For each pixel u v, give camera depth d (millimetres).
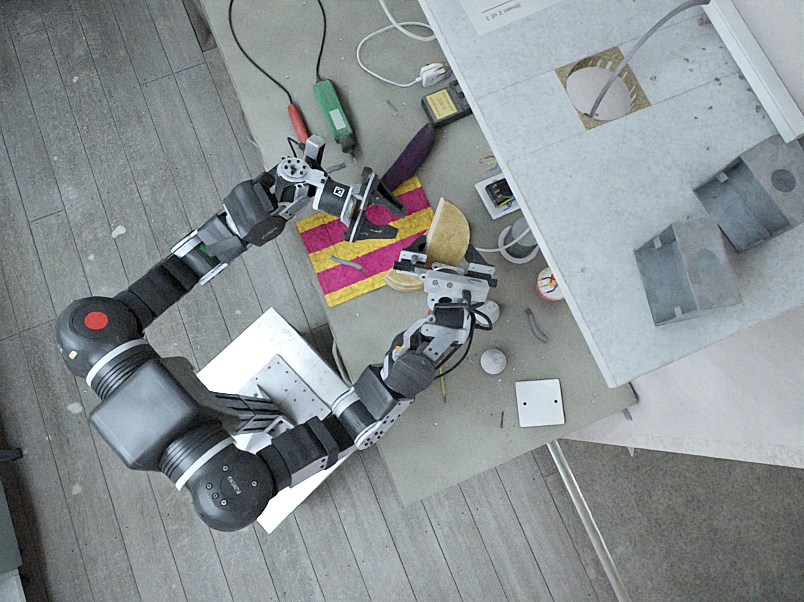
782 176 452
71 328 760
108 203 2100
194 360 1978
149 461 729
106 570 1828
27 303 2015
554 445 1927
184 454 739
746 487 1909
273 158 1167
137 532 1855
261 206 910
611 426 1273
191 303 2022
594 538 1864
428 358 804
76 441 1914
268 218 900
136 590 1817
